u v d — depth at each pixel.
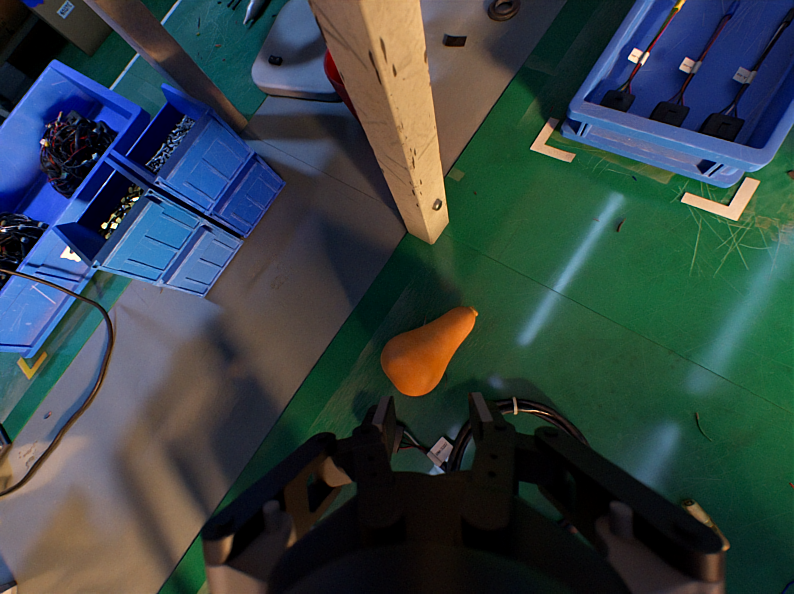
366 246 0.404
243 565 0.083
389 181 0.280
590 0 0.403
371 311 0.381
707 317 0.294
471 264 0.363
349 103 0.378
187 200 0.355
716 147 0.280
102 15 0.342
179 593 0.360
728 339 0.286
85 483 0.430
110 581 0.387
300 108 0.490
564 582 0.065
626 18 0.331
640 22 0.370
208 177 0.364
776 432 0.263
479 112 0.408
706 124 0.314
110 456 0.429
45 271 0.467
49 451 0.455
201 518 0.375
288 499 0.104
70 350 0.494
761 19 0.336
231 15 0.590
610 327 0.312
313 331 0.395
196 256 0.389
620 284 0.319
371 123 0.209
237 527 0.087
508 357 0.330
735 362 0.281
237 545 0.086
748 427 0.268
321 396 0.372
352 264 0.403
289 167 0.468
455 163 0.398
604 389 0.301
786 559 0.245
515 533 0.078
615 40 0.328
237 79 0.543
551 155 0.368
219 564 0.084
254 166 0.388
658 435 0.283
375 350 0.368
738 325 0.286
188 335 0.443
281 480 0.106
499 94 0.406
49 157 0.509
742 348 0.282
